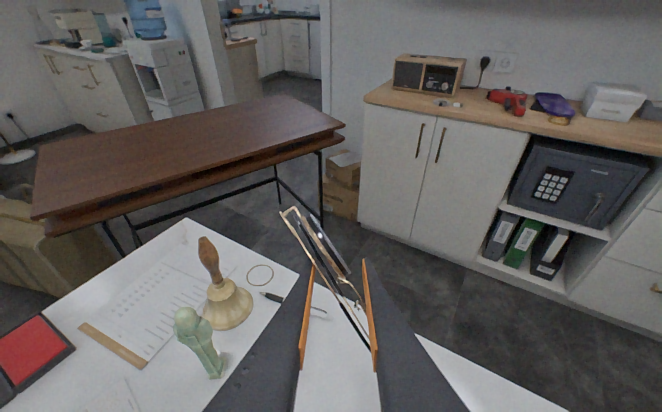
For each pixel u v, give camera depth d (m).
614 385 1.211
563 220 1.279
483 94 1.373
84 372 0.413
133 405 0.379
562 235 1.354
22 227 1.336
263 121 1.443
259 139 1.282
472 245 1.530
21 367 0.406
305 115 1.502
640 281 1.201
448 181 1.408
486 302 1.524
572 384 1.215
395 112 1.362
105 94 2.538
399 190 1.585
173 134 1.330
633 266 1.185
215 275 0.431
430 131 1.323
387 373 0.117
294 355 0.126
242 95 2.790
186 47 2.330
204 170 1.210
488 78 1.429
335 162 1.902
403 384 0.112
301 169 2.599
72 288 1.437
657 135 1.007
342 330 0.459
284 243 1.875
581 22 1.166
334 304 0.496
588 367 1.267
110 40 2.509
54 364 0.416
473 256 1.563
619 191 1.120
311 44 4.499
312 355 0.429
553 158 1.175
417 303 1.522
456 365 0.417
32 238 1.283
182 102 2.448
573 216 1.251
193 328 0.330
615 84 1.141
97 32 2.556
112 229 1.993
